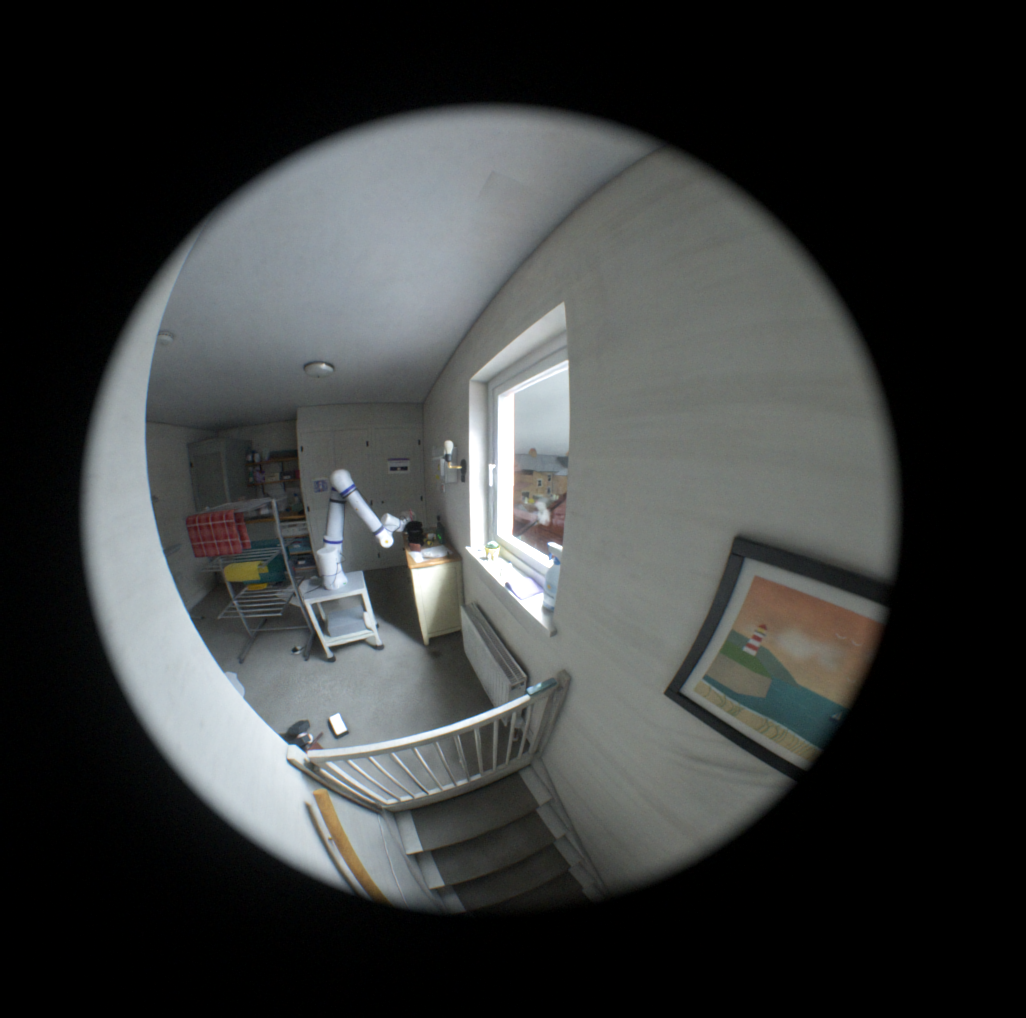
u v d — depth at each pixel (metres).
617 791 0.351
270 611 1.700
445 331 1.106
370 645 1.578
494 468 1.270
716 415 0.241
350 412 2.393
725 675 0.213
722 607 0.238
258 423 2.277
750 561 0.208
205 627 1.118
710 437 0.258
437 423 2.009
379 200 0.239
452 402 1.511
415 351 1.329
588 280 0.376
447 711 1.083
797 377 0.110
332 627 1.341
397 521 1.742
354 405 2.394
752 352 0.158
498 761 0.772
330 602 2.079
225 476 1.764
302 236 0.264
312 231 0.263
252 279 0.322
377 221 0.316
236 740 0.142
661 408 0.327
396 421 2.679
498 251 0.515
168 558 1.033
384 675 1.304
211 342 0.496
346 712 0.946
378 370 1.566
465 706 1.128
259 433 2.349
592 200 0.239
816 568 0.110
